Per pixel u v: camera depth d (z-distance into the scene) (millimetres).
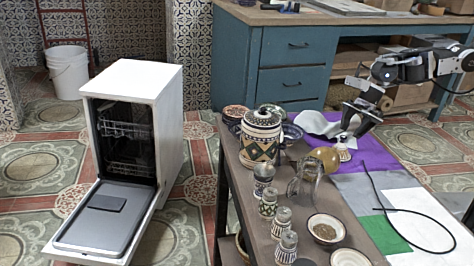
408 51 890
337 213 770
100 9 3224
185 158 2132
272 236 685
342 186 853
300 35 1932
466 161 2354
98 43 3370
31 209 1662
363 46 2813
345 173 905
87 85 1448
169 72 1647
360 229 732
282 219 655
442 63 872
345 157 945
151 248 1517
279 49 1928
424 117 2923
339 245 689
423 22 2201
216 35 2329
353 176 896
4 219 1595
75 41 3283
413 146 2477
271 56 1931
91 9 3195
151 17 3434
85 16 3001
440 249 698
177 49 2401
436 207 812
